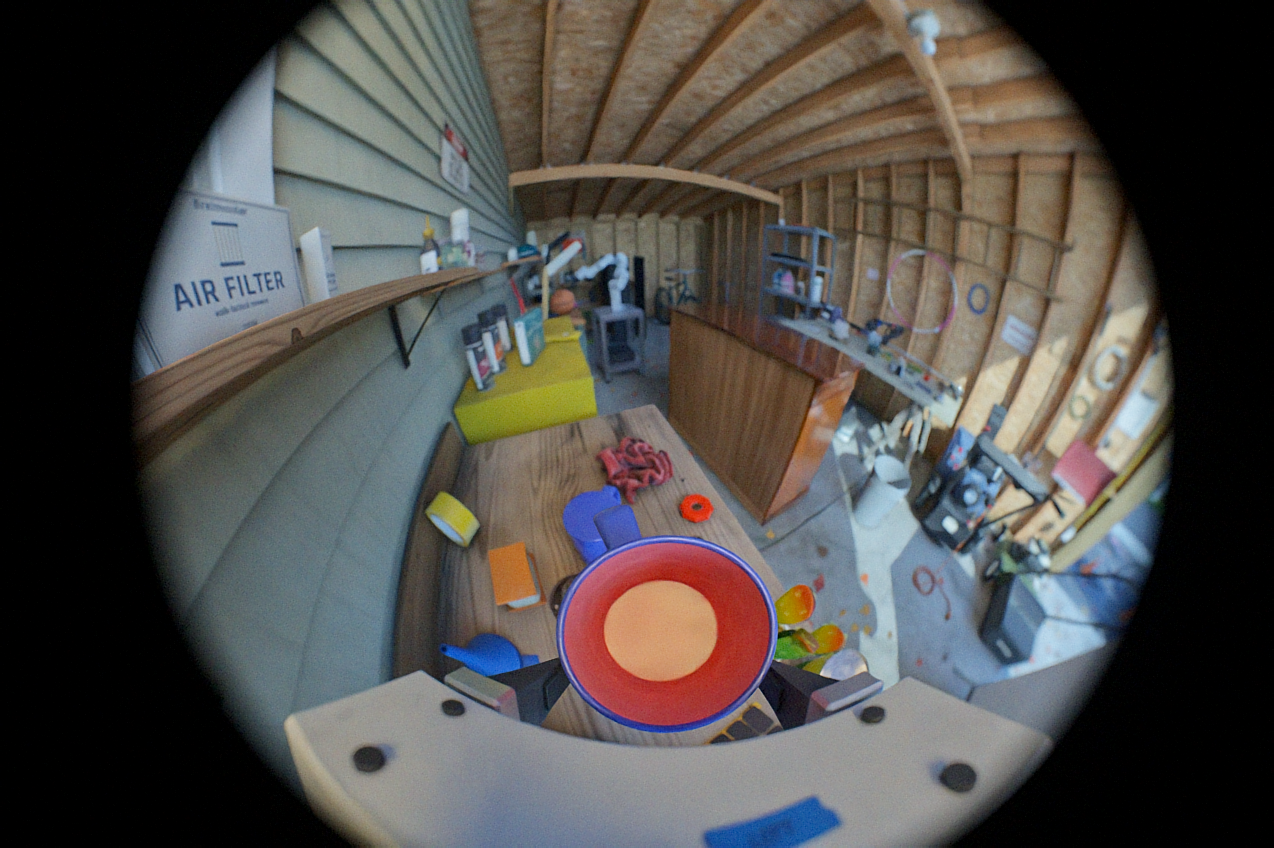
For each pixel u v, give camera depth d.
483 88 0.428
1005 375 0.679
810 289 2.220
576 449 0.626
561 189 2.351
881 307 1.775
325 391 0.154
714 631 0.141
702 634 0.140
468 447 0.620
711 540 0.421
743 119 1.079
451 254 0.460
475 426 0.675
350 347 0.210
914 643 0.470
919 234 1.100
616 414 0.746
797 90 0.597
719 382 1.419
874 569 0.924
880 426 1.999
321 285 0.085
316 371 0.137
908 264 1.352
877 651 0.542
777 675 0.057
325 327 0.066
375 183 0.163
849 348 1.672
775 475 1.162
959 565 0.661
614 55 0.473
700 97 0.875
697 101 0.924
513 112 0.773
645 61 0.538
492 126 0.764
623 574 0.132
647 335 4.022
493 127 0.792
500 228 1.444
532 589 0.295
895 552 0.959
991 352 0.759
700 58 0.477
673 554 0.121
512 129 0.956
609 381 2.757
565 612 0.081
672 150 1.672
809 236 2.368
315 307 0.054
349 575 0.124
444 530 0.369
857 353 1.592
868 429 1.975
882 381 2.045
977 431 1.001
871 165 1.122
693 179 2.062
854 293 2.070
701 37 0.341
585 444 0.641
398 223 0.287
